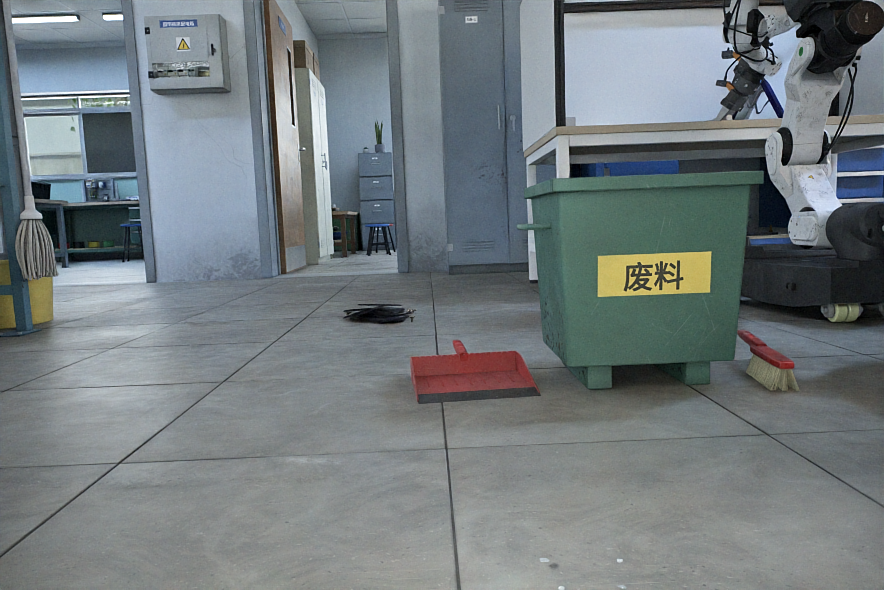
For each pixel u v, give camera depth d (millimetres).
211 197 4461
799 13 2071
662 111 3396
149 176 4436
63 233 7192
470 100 4053
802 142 2246
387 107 9127
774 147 2289
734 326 1247
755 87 2476
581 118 3395
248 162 4440
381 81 9085
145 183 4429
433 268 4549
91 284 4515
